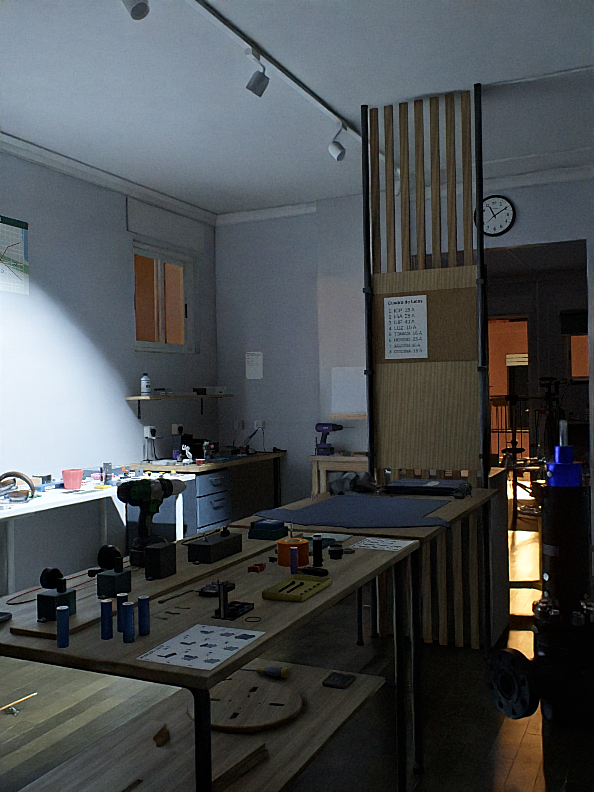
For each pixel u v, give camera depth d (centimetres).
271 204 571.1
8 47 306.1
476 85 351.4
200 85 347.6
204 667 127.4
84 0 270.8
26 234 427.0
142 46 307.5
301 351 577.8
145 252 534.8
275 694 213.7
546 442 954.4
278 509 293.5
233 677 231.1
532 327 959.6
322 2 275.4
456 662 341.3
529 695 260.0
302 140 426.6
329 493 338.5
